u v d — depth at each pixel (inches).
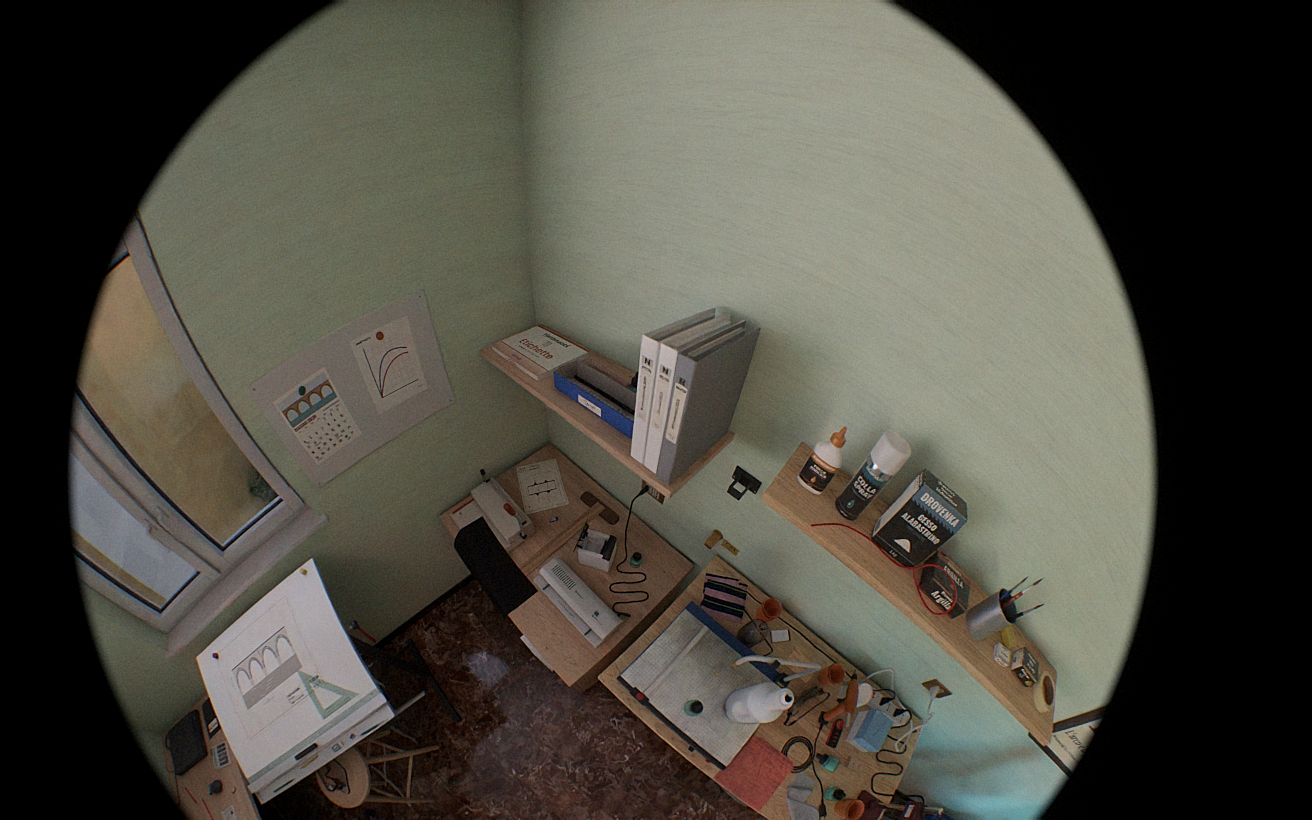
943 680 23.44
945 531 15.83
